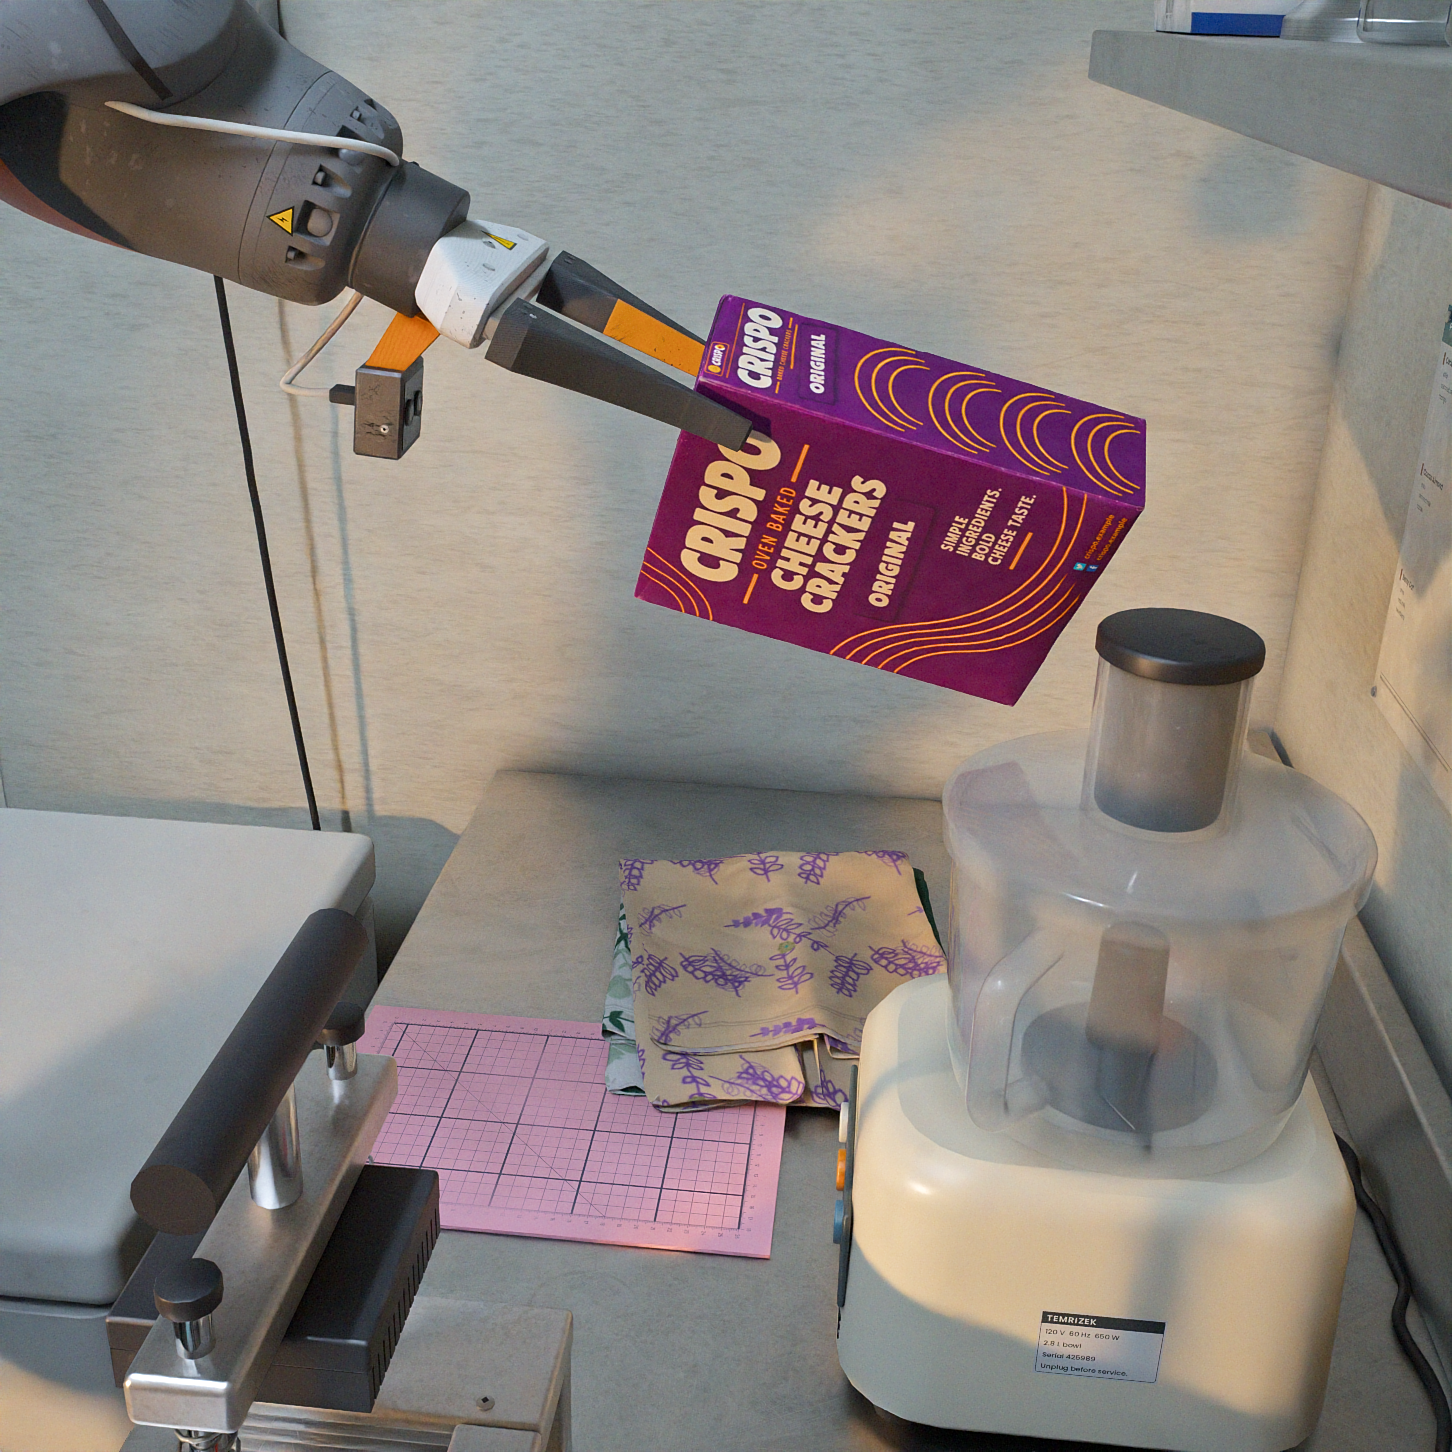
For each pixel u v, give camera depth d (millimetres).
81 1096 1144
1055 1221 774
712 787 1534
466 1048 1136
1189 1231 769
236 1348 508
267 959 1313
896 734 1520
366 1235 585
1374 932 1160
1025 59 1286
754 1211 990
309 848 1486
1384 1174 1006
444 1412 675
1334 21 624
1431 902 1050
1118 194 1318
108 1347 1055
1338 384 1343
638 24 1304
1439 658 1060
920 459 746
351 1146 601
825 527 789
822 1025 1113
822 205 1344
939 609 820
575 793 1514
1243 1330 784
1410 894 1091
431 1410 676
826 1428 844
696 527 807
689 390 730
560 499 1464
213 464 1484
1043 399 775
